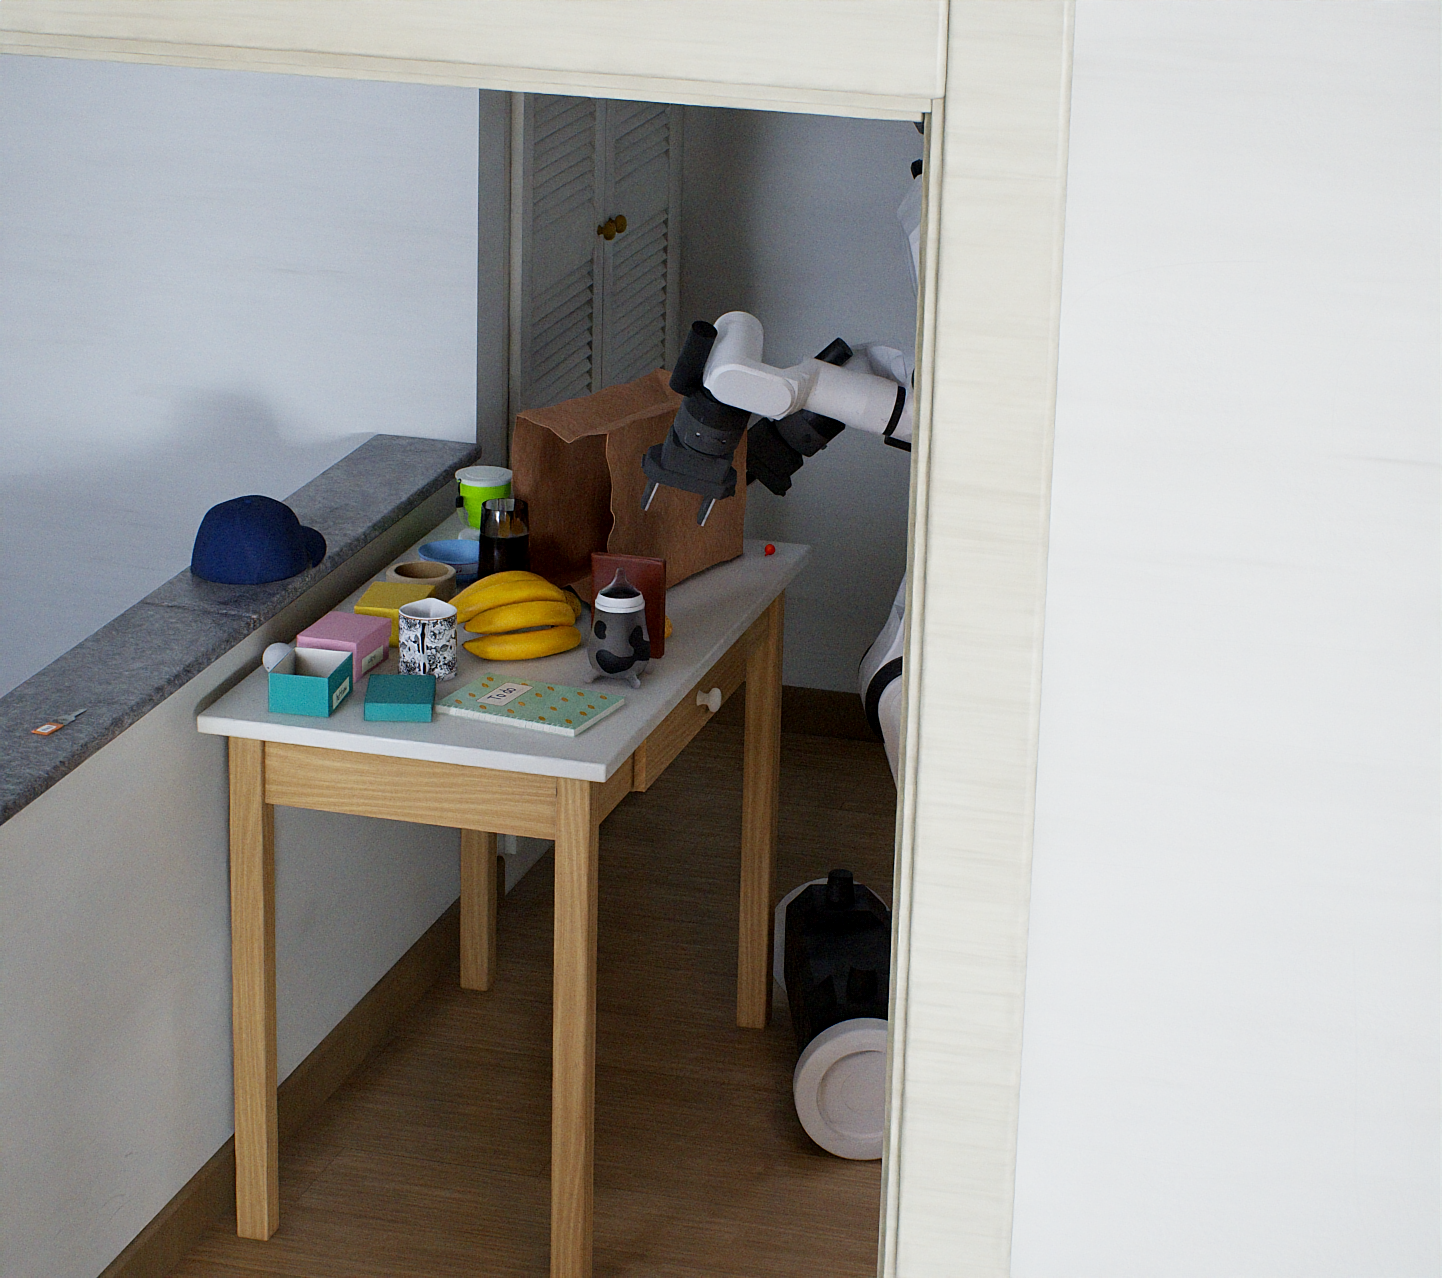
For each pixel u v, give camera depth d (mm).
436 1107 5759
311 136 6073
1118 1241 1906
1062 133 1746
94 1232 5024
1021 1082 1896
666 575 5646
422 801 5096
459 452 6086
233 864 5185
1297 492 1776
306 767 5128
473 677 5271
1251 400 1769
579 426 5554
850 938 5898
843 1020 5621
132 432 6301
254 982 5228
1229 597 1799
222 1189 5407
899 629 5636
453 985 6182
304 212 6112
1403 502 1764
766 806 5940
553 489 5646
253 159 6110
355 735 5049
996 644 1823
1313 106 1724
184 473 6297
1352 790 1809
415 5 1810
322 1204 5452
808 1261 5328
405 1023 6040
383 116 6031
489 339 6153
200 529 5457
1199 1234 1894
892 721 5625
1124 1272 1910
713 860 6713
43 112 6184
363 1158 5592
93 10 1854
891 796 7026
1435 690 1785
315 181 6092
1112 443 1793
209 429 6263
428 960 6152
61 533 6388
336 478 5934
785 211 7057
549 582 5662
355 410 6185
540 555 5649
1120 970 1865
